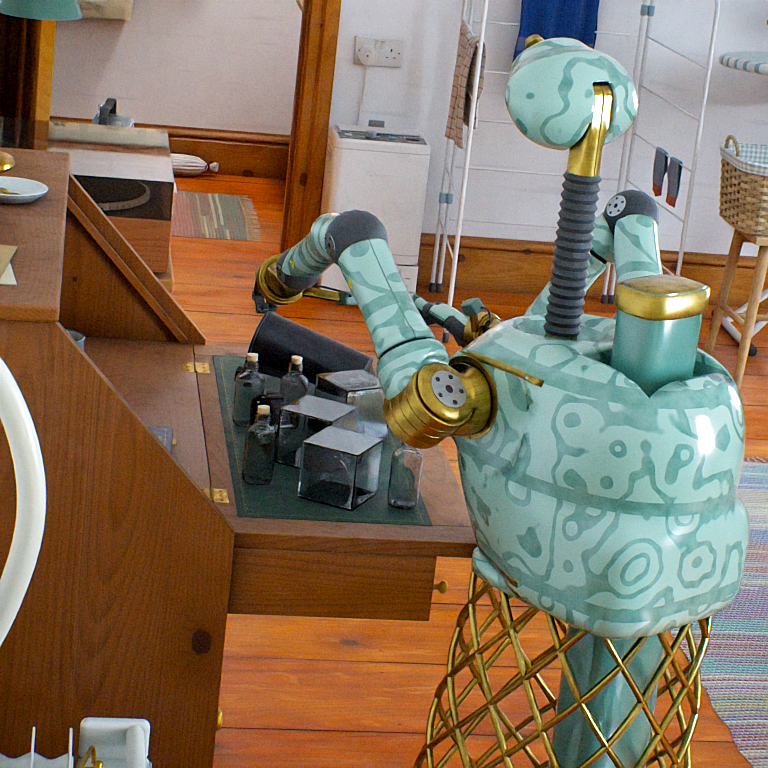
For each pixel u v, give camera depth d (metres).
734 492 2.442
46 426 2.498
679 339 2.404
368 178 6.310
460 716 3.873
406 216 6.362
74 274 3.249
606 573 2.360
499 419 2.445
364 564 2.634
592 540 2.365
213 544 2.573
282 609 2.634
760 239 5.907
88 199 3.220
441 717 2.675
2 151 3.179
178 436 2.898
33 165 3.115
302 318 6.203
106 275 3.257
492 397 2.448
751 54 6.345
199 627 2.600
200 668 2.616
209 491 2.715
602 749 2.444
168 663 2.607
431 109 6.569
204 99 7.810
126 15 7.572
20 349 2.467
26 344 2.467
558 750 2.527
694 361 2.442
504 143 6.636
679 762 2.535
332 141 6.328
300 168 6.545
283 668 3.979
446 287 6.714
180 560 2.572
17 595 1.453
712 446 2.374
